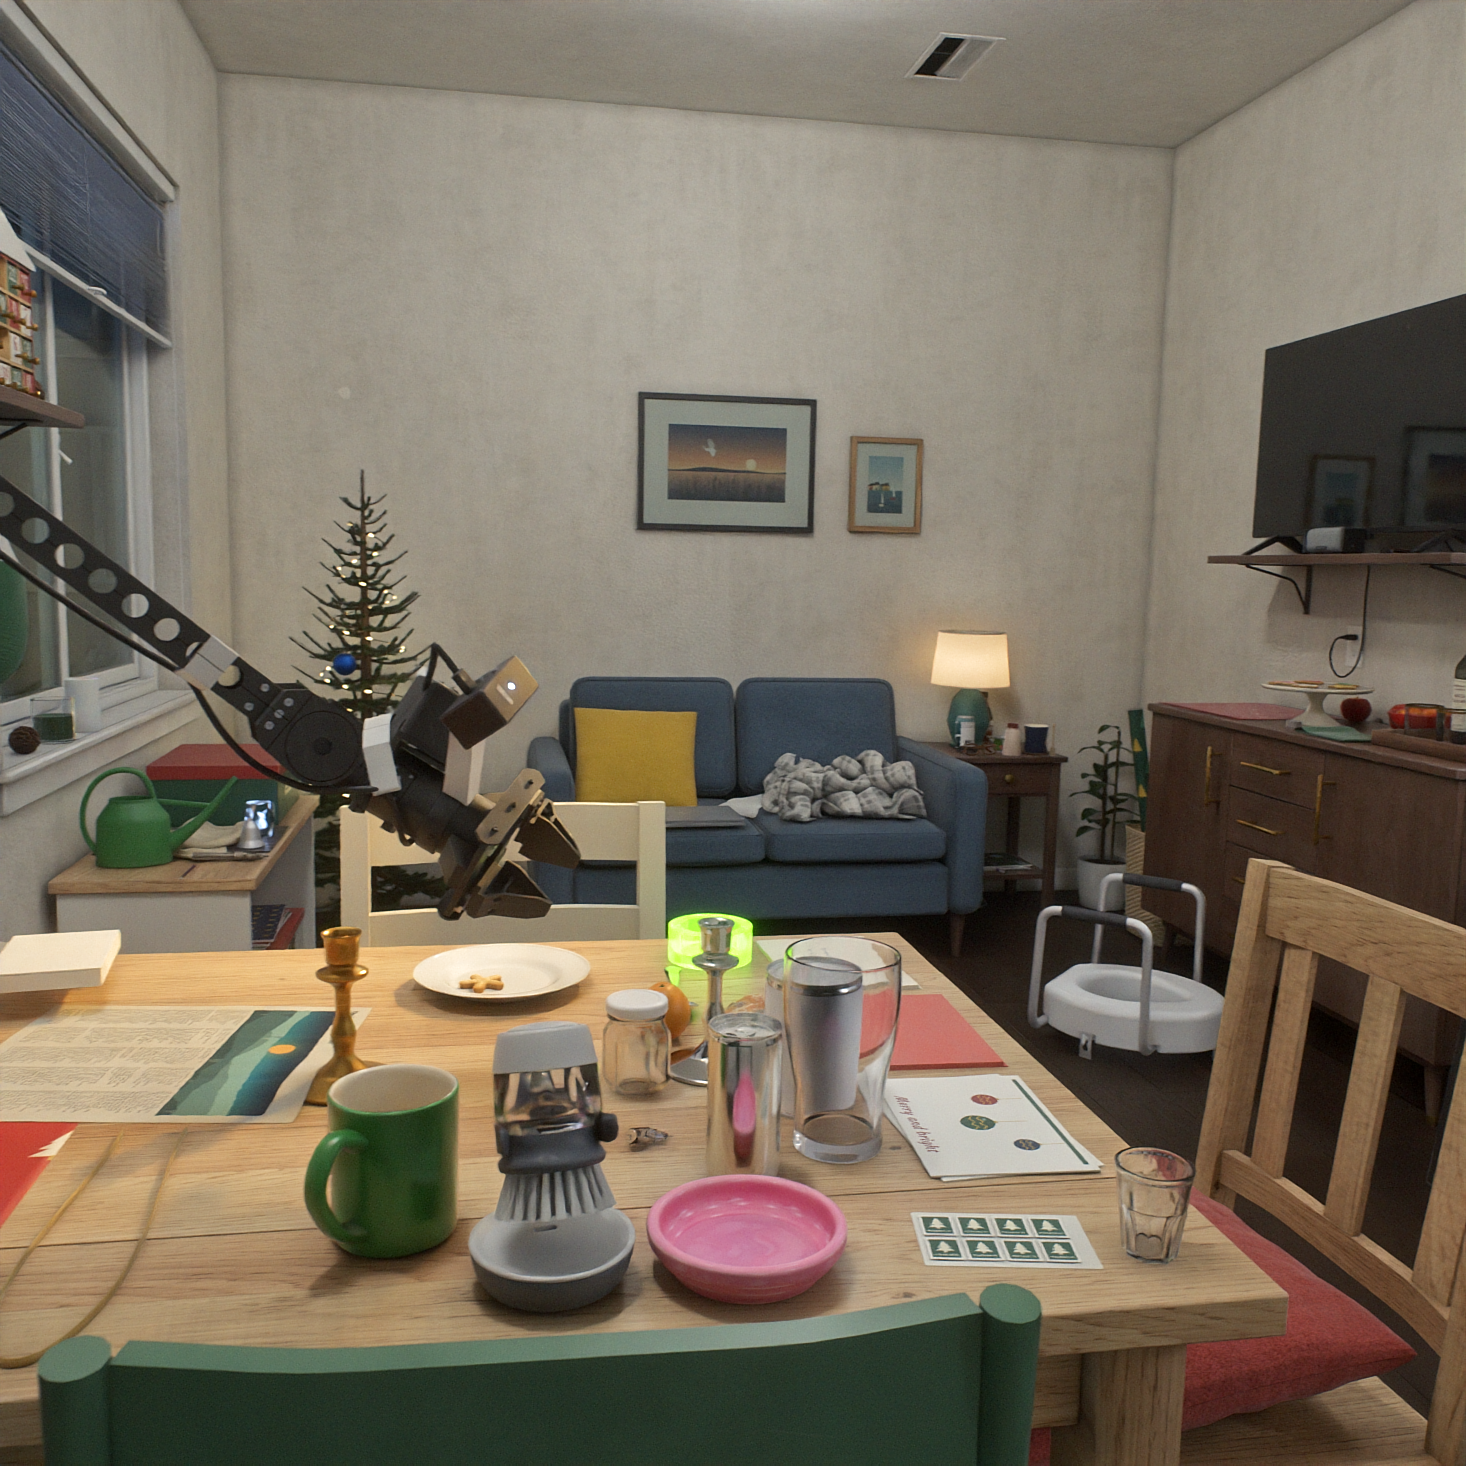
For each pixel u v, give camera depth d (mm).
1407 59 3468
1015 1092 1085
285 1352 505
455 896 1009
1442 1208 1138
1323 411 3598
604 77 4088
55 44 2625
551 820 1088
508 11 3614
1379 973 1245
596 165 4336
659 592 4550
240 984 1330
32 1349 712
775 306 4494
